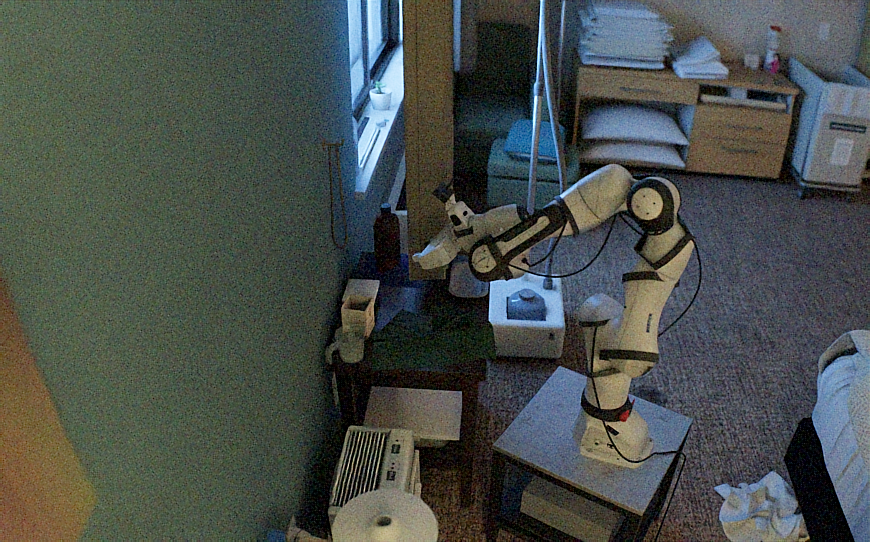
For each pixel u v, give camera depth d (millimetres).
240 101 1145
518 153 3327
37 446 546
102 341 737
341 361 1826
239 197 1178
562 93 4398
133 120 780
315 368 1794
